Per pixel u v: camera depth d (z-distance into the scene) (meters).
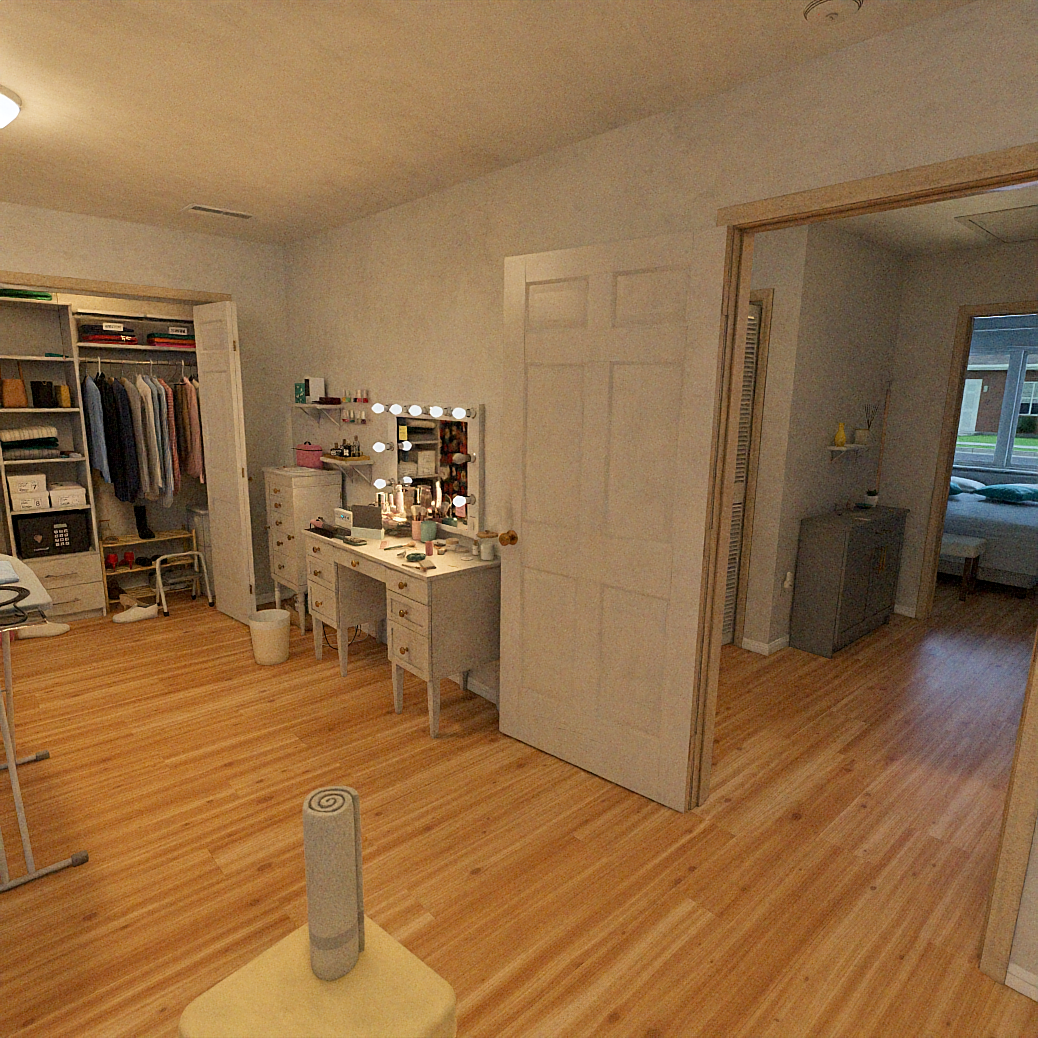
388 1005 1.174
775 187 1.949
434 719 2.912
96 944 1.832
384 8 1.621
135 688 3.372
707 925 1.931
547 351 2.515
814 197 1.860
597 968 1.782
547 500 2.621
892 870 2.168
